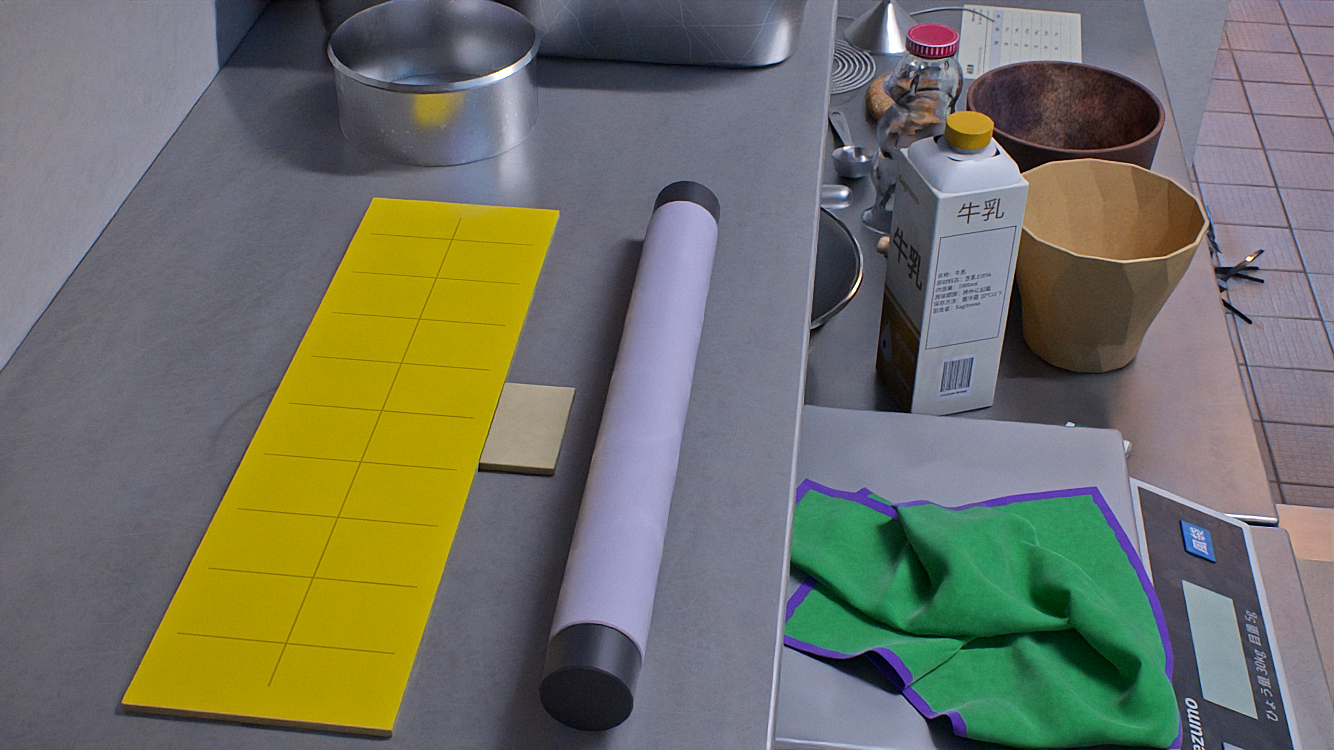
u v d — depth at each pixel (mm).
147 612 455
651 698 431
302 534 475
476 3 690
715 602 459
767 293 580
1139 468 1236
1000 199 1173
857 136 1636
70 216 587
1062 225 1369
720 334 560
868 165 1553
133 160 636
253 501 486
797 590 987
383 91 632
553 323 565
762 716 427
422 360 542
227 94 695
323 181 639
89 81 593
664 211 579
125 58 622
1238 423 1280
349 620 448
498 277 581
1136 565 1006
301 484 493
